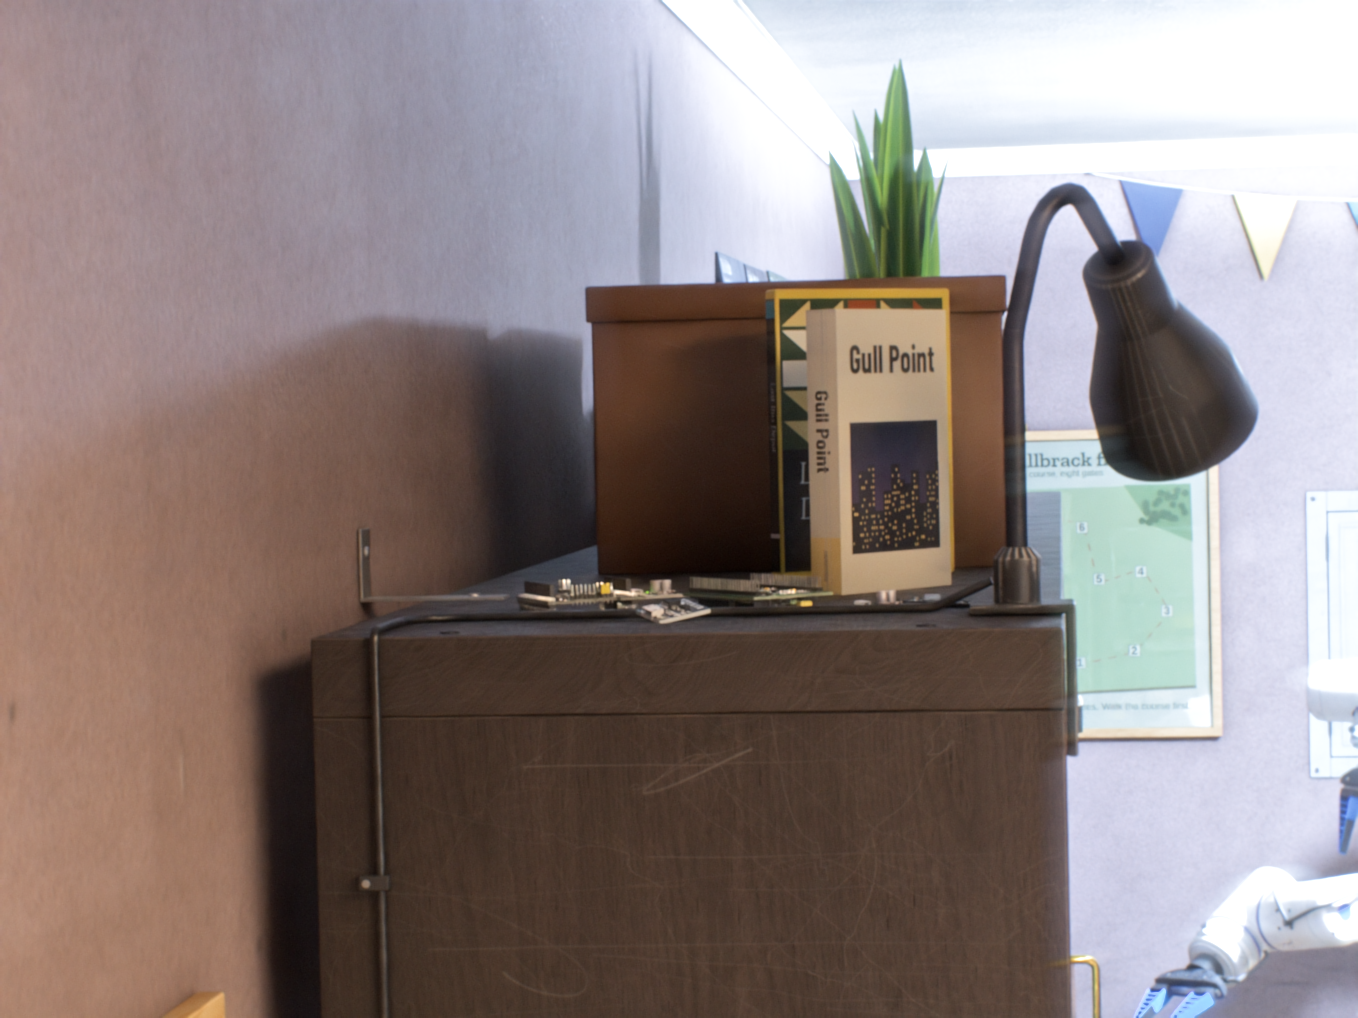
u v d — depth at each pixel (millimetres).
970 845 1573
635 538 2139
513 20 2486
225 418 1606
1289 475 6168
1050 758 1565
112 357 1416
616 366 2135
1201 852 6223
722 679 1585
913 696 1573
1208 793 6216
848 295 2024
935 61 4553
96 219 1397
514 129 2481
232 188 1628
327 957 1619
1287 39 4377
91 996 1369
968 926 1575
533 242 2561
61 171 1349
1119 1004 6258
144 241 1470
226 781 1595
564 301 2716
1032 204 6209
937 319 1919
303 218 1781
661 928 1595
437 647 1604
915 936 1578
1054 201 1649
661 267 3385
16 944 1272
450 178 2215
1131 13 4032
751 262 4382
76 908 1350
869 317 1872
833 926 1583
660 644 1588
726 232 4058
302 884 1749
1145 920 6244
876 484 1879
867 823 1579
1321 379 6151
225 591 1600
